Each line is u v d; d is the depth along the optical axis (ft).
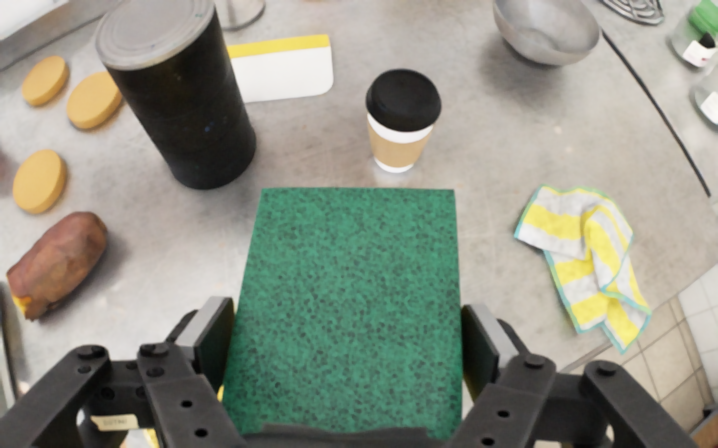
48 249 1.183
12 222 1.409
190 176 1.391
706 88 1.795
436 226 0.489
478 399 0.254
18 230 1.397
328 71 1.656
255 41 1.738
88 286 1.334
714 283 3.565
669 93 1.747
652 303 1.363
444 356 0.408
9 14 1.530
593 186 1.529
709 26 1.903
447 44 1.756
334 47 1.729
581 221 1.392
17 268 1.158
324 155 1.537
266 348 0.424
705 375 3.853
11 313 1.273
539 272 1.401
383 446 0.238
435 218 0.495
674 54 1.867
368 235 0.487
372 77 1.672
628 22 1.924
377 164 1.529
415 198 0.511
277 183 1.493
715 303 3.590
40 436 0.193
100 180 1.485
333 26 1.776
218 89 1.122
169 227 1.424
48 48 1.767
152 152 1.531
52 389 0.239
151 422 0.305
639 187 1.537
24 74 1.705
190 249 1.398
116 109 1.606
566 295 1.347
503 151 1.567
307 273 0.467
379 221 0.496
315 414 0.385
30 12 1.606
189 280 1.360
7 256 1.355
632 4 1.958
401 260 0.468
